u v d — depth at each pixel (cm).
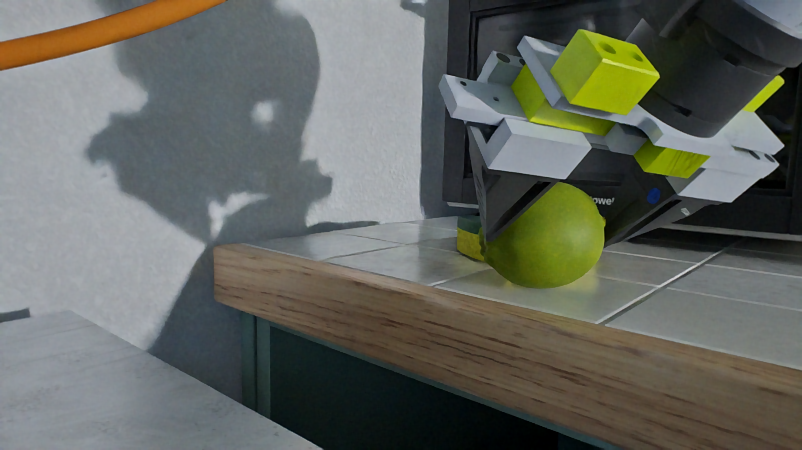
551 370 24.8
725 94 21.5
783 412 19.1
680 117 22.4
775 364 21.2
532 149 22.7
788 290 33.0
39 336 27.7
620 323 25.6
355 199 56.1
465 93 22.1
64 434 18.5
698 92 21.6
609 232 32.1
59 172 35.4
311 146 51.0
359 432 53.1
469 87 22.5
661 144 22.6
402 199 61.7
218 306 45.3
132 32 12.2
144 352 25.9
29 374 23.2
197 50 41.6
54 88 34.7
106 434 18.5
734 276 36.6
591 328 24.5
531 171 23.9
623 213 31.3
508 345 26.2
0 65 11.6
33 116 34.0
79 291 37.1
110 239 38.2
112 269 38.5
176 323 42.6
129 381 22.7
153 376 23.3
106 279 38.3
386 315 31.3
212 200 43.9
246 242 44.9
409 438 59.4
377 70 56.5
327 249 42.7
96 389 21.9
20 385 22.1
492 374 26.9
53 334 28.1
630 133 23.4
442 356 28.8
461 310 27.8
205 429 19.0
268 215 48.1
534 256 29.0
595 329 24.4
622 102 21.1
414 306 29.8
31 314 35.0
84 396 21.3
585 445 88.1
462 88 22.3
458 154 59.6
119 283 39.0
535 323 25.3
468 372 27.8
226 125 44.1
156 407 20.5
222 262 42.2
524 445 81.7
